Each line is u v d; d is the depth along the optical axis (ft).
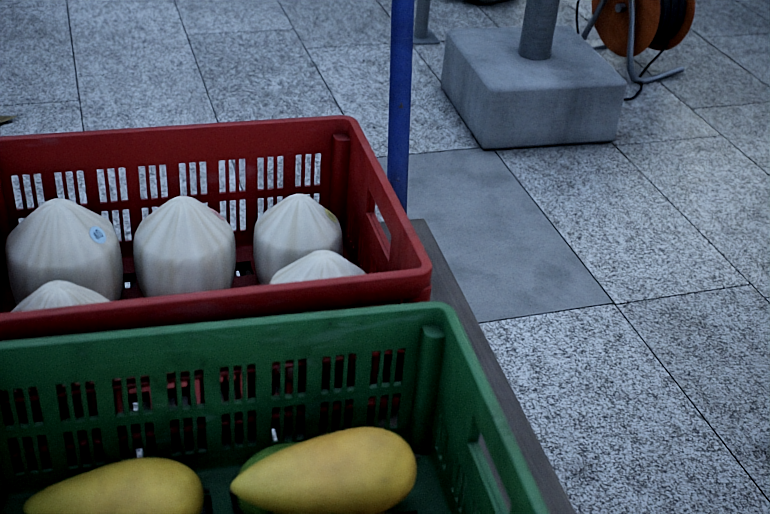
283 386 2.712
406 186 4.098
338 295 2.761
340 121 3.542
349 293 2.768
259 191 3.617
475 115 7.497
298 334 2.618
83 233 3.140
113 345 2.492
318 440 2.499
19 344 2.434
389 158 4.044
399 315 2.665
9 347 2.423
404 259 3.009
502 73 7.355
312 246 3.329
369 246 3.416
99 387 2.559
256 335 2.585
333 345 2.670
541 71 7.438
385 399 3.064
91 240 3.151
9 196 3.354
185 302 2.629
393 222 3.089
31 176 3.334
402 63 3.859
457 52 7.769
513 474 2.235
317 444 2.480
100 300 2.933
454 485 2.704
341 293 2.760
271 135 3.498
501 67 7.443
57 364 2.484
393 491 2.455
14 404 2.524
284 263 3.340
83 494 2.494
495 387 3.263
